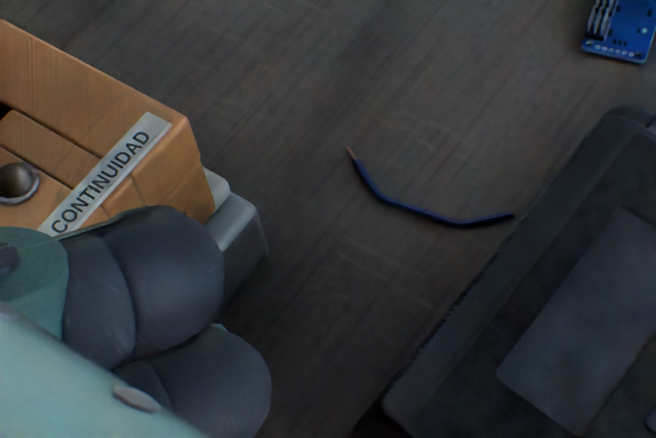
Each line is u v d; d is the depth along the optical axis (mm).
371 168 453
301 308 425
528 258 350
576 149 373
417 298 422
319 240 439
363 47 485
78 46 504
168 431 50
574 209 357
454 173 448
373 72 477
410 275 427
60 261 94
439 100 466
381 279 428
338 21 494
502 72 470
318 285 429
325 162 457
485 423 329
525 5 487
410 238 435
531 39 477
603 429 330
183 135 364
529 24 482
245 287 432
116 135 361
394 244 435
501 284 347
